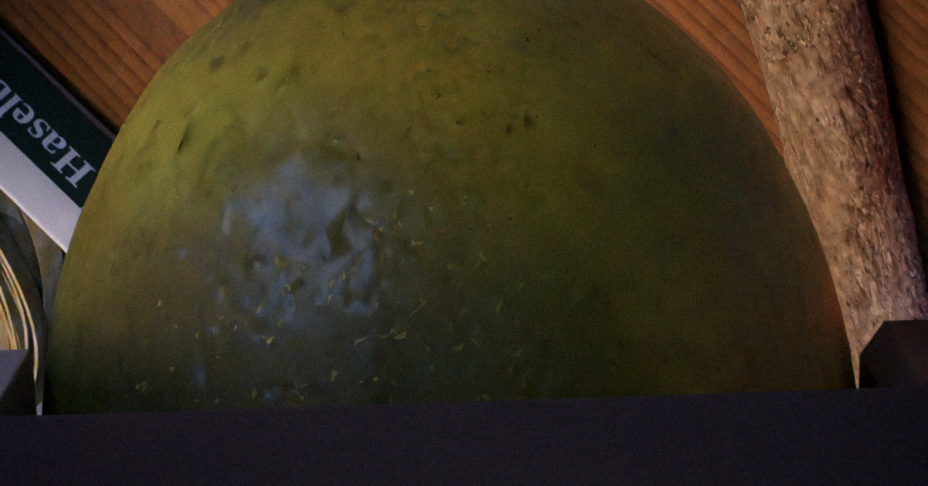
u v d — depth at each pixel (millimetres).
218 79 201
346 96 194
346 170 191
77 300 206
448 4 198
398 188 189
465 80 193
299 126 194
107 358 201
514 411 149
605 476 142
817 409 148
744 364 191
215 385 193
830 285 206
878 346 210
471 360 186
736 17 527
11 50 638
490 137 190
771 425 147
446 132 191
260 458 145
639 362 187
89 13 628
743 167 199
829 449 144
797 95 502
